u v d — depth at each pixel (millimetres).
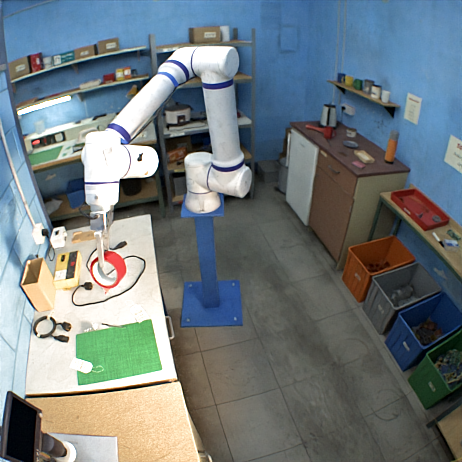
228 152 1376
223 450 1437
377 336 1997
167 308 2256
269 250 2745
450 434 1208
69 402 845
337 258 2465
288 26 2820
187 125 2851
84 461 676
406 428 1419
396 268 2115
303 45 3000
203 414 1619
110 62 2600
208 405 1667
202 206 1668
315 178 2578
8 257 1016
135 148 861
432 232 1711
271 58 3029
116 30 2407
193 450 757
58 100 2480
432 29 1396
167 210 3256
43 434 531
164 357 1028
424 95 1721
